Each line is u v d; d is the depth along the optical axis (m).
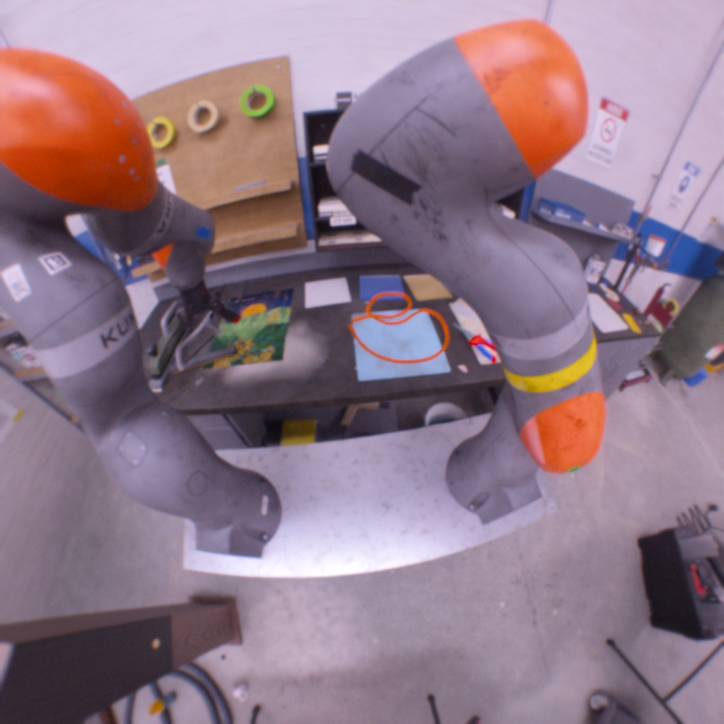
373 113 0.117
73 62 0.059
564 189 0.919
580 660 0.573
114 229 0.203
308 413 1.485
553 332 0.205
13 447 0.712
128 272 0.995
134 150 0.129
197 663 0.627
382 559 0.515
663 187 0.818
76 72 0.061
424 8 0.399
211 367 0.809
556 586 0.877
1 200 0.071
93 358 0.169
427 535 0.551
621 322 0.977
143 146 0.138
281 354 0.842
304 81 0.584
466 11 0.397
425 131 0.112
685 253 1.175
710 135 0.527
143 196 0.188
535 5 0.349
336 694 0.609
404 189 0.151
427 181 0.141
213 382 0.768
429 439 0.733
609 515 1.077
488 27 0.066
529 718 0.450
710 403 1.491
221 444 0.942
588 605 0.752
